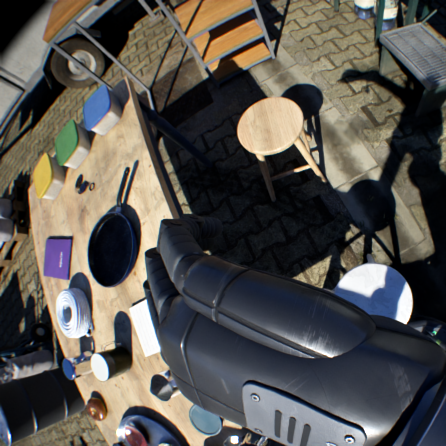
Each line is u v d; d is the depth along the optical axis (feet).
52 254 2.073
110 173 2.012
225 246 4.510
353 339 0.218
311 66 4.357
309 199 4.368
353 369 0.209
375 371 0.207
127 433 1.950
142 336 1.913
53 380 4.234
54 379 4.274
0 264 5.015
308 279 4.368
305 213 4.368
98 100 1.811
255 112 2.944
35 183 1.922
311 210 4.357
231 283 0.224
